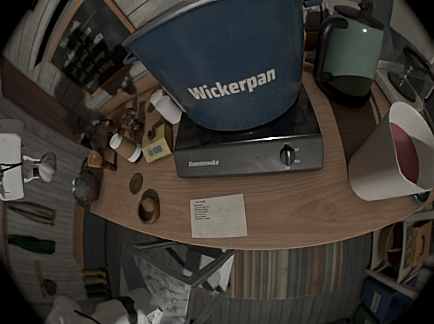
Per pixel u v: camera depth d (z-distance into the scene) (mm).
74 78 424
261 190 268
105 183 460
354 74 183
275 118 237
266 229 237
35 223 640
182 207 311
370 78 169
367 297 318
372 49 113
